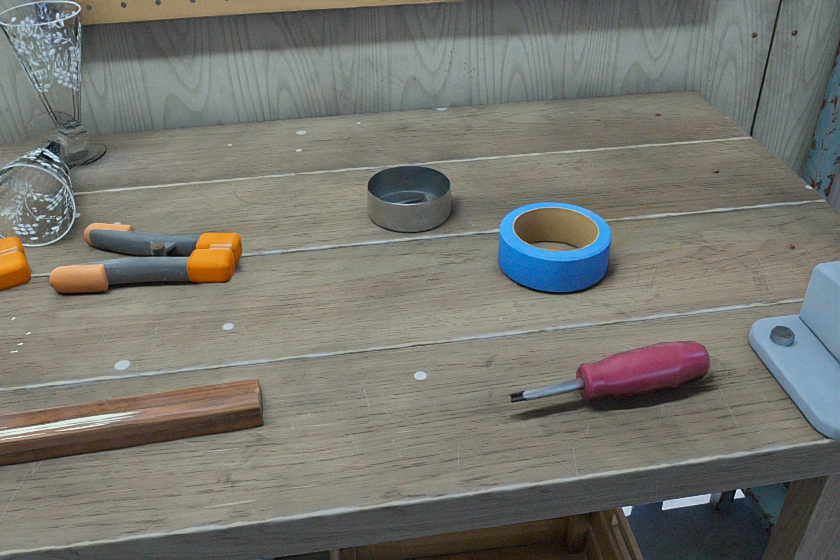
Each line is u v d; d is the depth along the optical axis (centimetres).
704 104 106.4
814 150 118.2
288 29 97.5
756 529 156.8
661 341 65.8
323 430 57.9
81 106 98.5
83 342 66.4
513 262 71.7
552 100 107.6
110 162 93.7
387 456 55.8
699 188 87.1
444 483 53.8
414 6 98.5
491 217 82.4
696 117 102.9
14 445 54.4
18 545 49.7
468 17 100.4
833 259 75.6
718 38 107.4
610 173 90.1
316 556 129.5
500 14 100.8
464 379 62.2
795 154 120.0
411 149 95.7
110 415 56.0
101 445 56.1
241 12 93.0
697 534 156.2
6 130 98.5
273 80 100.8
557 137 98.1
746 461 56.1
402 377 62.5
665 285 72.4
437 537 125.0
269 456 55.8
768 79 112.1
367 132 99.7
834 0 107.0
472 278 73.5
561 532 128.3
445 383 61.9
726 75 110.7
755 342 64.0
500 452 56.0
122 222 82.2
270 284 73.0
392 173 84.9
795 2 106.3
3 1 90.2
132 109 99.8
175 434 56.9
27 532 50.5
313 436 57.4
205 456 55.9
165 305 70.5
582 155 93.9
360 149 95.8
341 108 104.3
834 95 112.3
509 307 69.9
